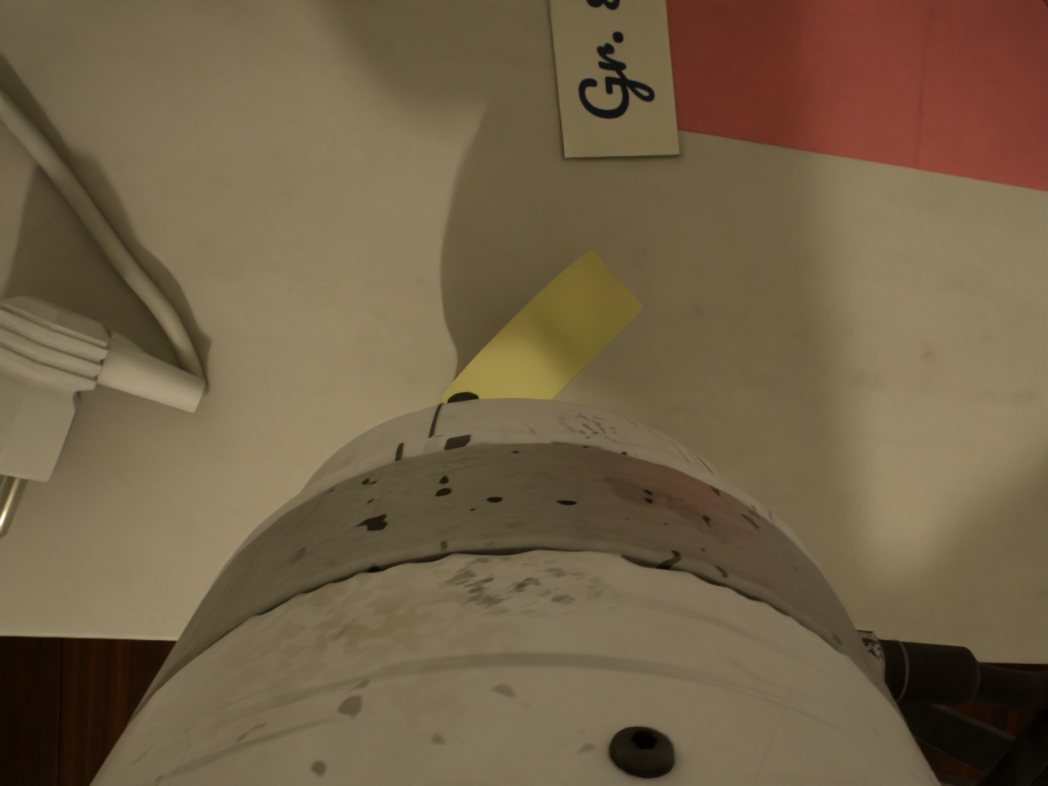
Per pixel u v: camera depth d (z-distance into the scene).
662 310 0.268
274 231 0.243
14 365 0.202
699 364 0.272
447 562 0.064
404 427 0.124
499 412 0.124
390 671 0.053
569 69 0.255
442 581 0.061
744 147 0.270
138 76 0.233
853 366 0.284
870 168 0.279
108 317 0.235
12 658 0.916
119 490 0.240
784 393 0.279
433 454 0.082
